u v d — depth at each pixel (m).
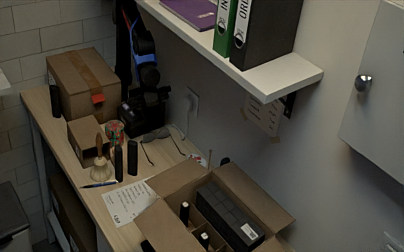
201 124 1.575
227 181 1.291
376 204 1.016
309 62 1.067
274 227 1.169
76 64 1.694
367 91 0.878
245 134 1.370
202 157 1.537
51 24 1.751
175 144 1.634
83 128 1.524
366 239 1.069
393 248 0.997
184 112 1.656
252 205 1.225
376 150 0.896
